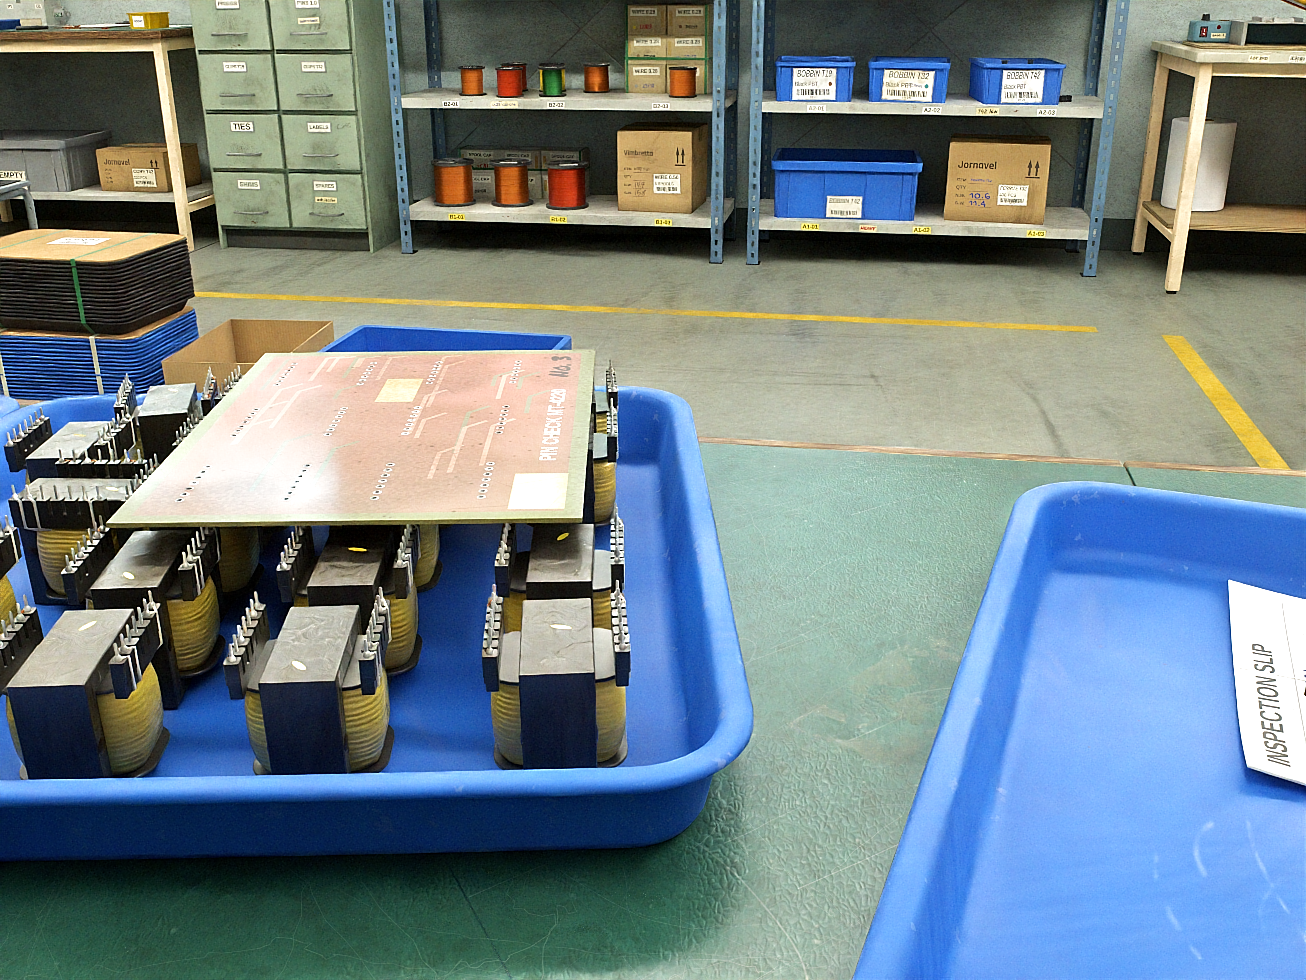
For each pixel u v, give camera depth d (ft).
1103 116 13.334
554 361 1.809
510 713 1.109
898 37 14.817
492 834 1.059
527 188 15.337
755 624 1.460
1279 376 10.531
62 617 1.163
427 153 16.338
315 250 15.502
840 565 1.604
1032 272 14.198
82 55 16.634
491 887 1.041
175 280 9.316
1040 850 1.065
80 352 8.993
